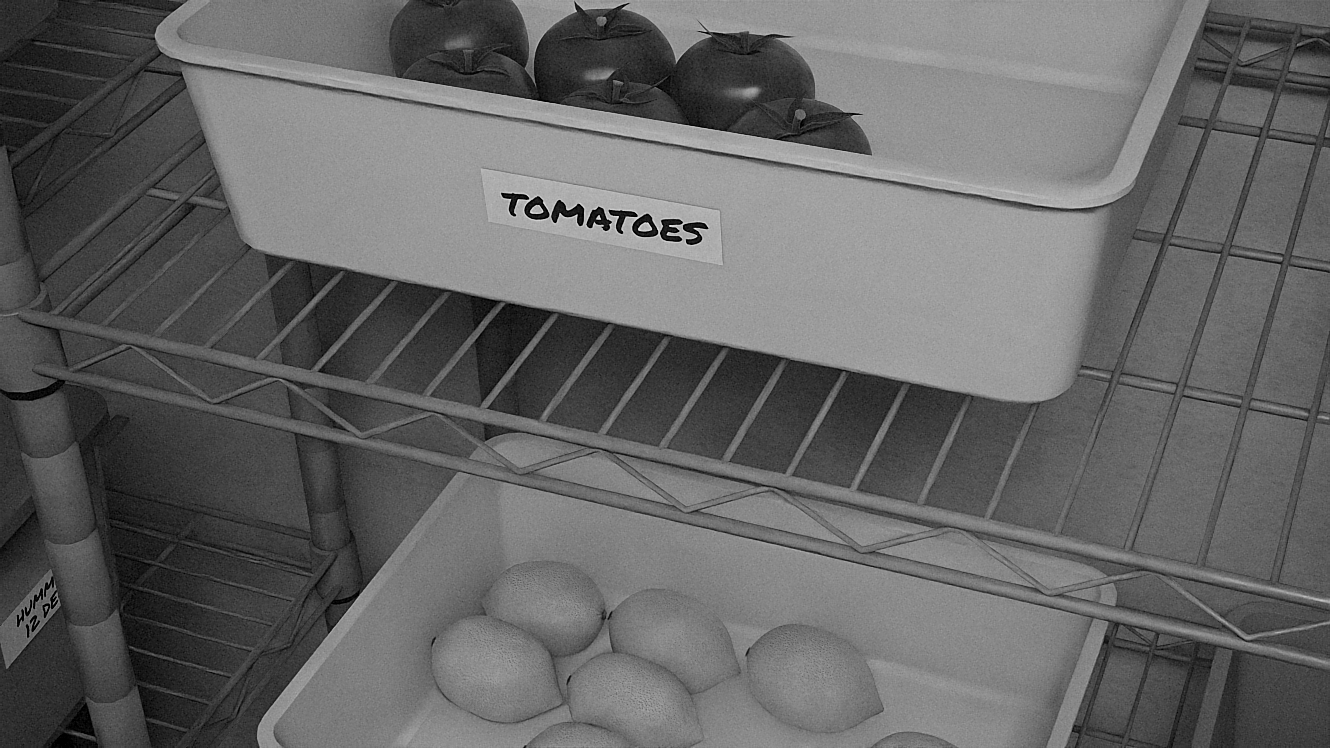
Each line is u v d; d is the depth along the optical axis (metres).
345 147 0.829
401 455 0.823
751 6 1.040
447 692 1.211
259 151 0.849
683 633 1.212
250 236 0.885
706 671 1.215
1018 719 1.215
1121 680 1.368
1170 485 1.266
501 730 1.221
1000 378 0.778
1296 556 1.260
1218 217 1.153
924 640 1.235
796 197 0.759
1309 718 1.161
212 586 1.676
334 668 1.139
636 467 1.260
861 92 0.991
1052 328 0.757
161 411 1.581
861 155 0.738
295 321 0.851
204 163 1.421
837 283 0.778
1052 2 0.980
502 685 1.194
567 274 0.828
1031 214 0.724
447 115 0.798
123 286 1.519
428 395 0.807
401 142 0.816
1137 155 0.732
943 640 1.229
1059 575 1.175
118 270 0.941
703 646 1.213
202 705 1.772
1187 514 1.274
